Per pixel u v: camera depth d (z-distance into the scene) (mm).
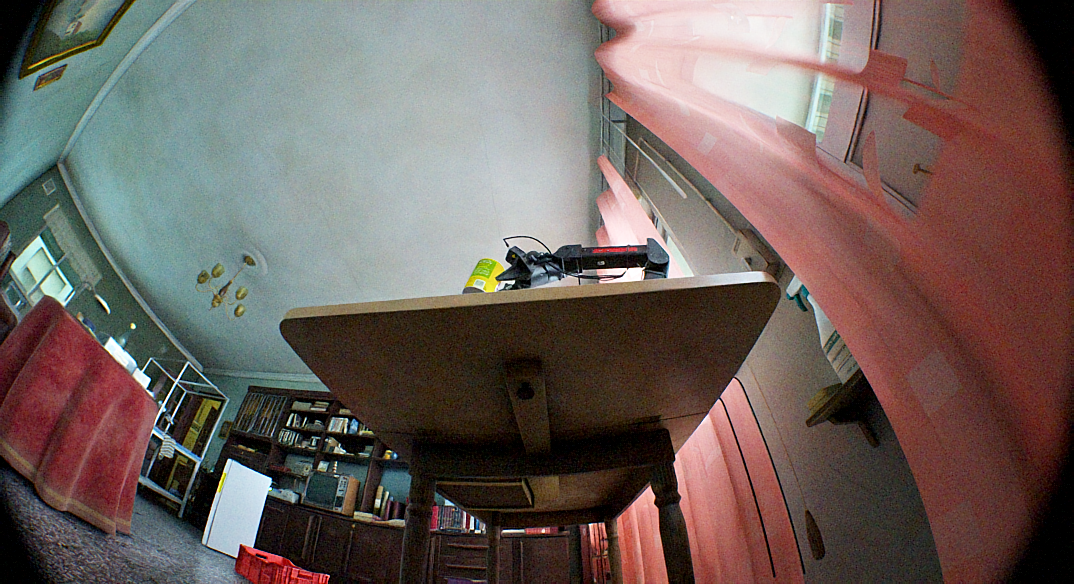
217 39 1182
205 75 1332
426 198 2264
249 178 1990
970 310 121
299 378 3946
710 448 801
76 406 379
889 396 232
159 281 2671
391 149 1990
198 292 2831
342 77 1607
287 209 2229
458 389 527
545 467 648
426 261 2656
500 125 1922
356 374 503
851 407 405
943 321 175
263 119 1694
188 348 3711
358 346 448
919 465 160
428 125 1897
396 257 2618
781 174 487
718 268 1013
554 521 1317
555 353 459
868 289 301
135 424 676
